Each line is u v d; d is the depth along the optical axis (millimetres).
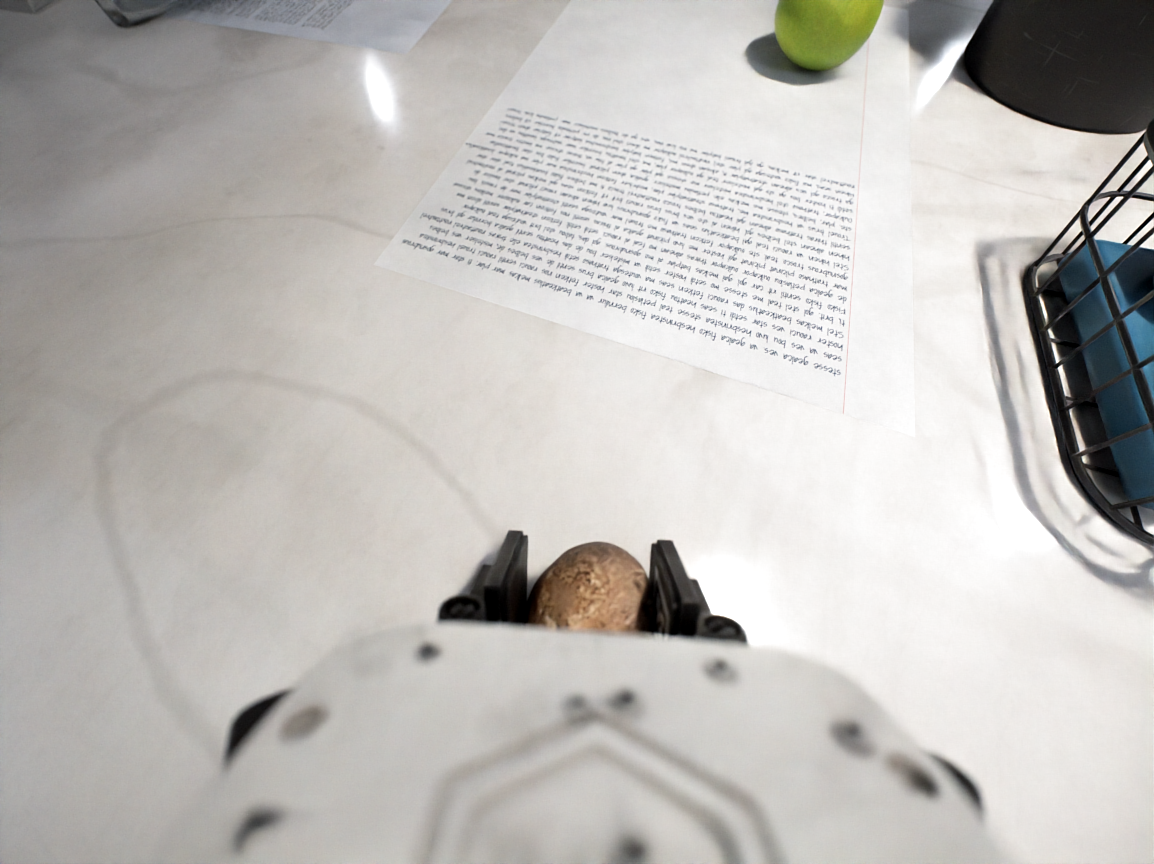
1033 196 260
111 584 166
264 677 152
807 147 284
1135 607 158
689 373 206
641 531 173
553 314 223
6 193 274
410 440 192
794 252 241
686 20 366
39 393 206
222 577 167
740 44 346
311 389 205
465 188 270
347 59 344
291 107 314
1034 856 128
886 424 192
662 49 344
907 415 194
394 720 57
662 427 193
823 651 153
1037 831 131
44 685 151
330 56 347
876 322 218
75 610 162
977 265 235
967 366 206
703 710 60
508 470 185
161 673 152
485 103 313
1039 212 254
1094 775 136
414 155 286
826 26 284
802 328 217
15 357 216
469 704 59
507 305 226
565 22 367
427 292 232
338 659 68
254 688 150
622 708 58
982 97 308
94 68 343
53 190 275
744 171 274
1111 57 257
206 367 211
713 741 55
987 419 193
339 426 196
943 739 141
